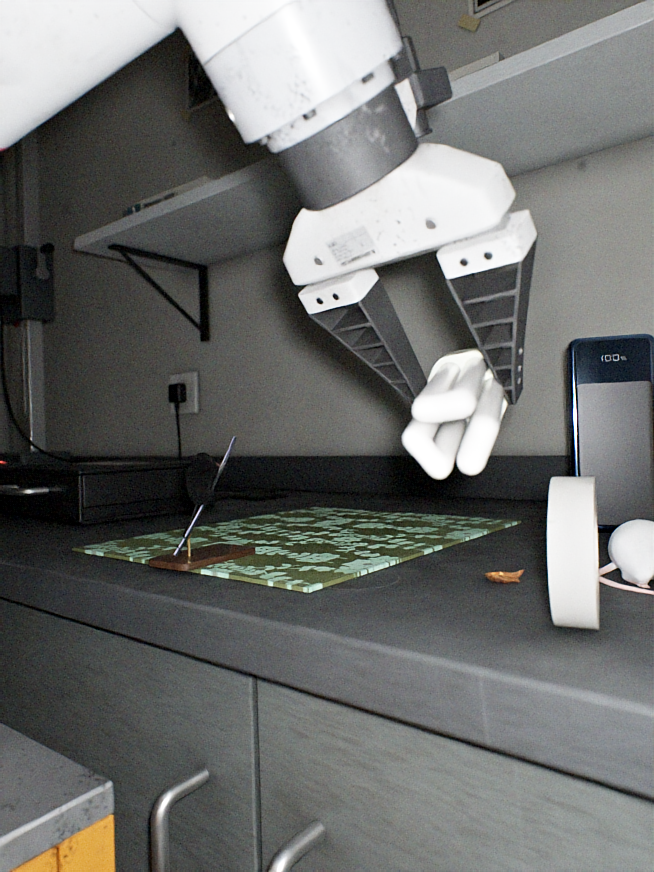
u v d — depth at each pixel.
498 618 0.324
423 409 0.266
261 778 0.368
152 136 1.372
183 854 0.414
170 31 0.269
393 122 0.269
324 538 0.567
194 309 1.292
